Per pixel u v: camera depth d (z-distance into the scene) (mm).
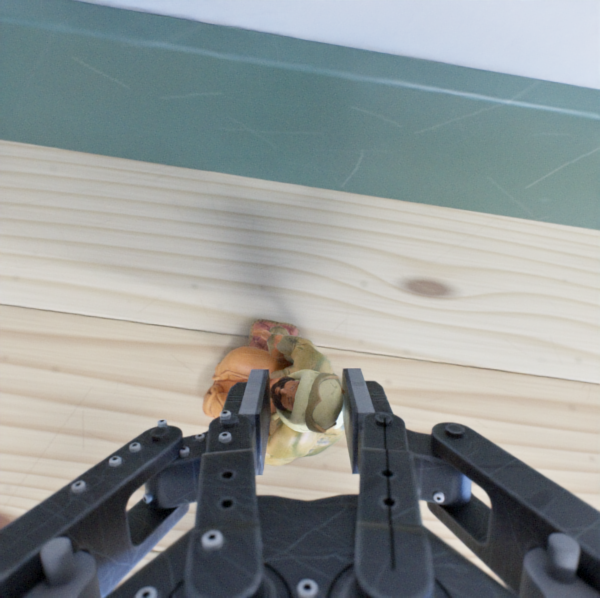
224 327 242
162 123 223
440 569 78
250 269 252
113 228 252
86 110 220
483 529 111
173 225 255
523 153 212
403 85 180
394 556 70
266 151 236
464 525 112
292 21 176
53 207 252
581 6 156
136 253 249
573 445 242
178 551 83
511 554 97
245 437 118
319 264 257
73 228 250
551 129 194
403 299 256
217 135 227
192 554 72
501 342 254
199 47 175
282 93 192
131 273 246
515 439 240
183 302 244
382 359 245
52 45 181
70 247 247
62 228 249
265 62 177
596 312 264
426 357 248
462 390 245
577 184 231
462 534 112
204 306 244
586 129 191
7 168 256
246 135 224
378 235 265
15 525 88
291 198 266
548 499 93
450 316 255
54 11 173
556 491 96
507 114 188
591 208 252
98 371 231
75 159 261
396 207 271
